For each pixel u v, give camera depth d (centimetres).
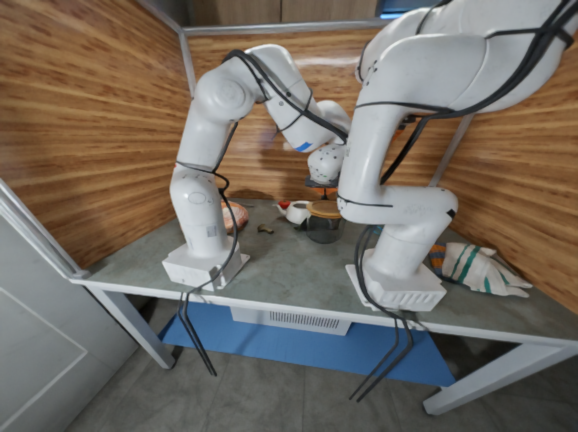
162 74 58.0
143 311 98.2
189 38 63.7
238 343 66.0
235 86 25.3
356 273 37.7
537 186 43.5
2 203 29.6
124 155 49.5
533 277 42.1
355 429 59.8
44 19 32.8
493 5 17.5
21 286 44.8
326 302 36.2
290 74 27.3
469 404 66.2
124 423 59.9
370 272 35.4
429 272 35.8
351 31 57.7
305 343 66.5
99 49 41.2
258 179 89.8
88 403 64.2
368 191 24.6
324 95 67.7
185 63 66.2
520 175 47.3
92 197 43.4
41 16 32.4
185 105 69.4
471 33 20.4
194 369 74.3
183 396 66.5
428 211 26.5
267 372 73.9
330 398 66.9
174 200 31.7
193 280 37.7
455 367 77.0
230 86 25.0
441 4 23.3
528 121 47.0
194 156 39.1
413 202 26.2
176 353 79.6
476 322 32.9
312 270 44.9
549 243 40.1
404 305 33.7
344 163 26.3
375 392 68.8
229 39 62.5
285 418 61.8
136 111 51.2
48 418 53.4
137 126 52.0
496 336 33.7
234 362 76.9
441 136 70.1
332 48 60.4
